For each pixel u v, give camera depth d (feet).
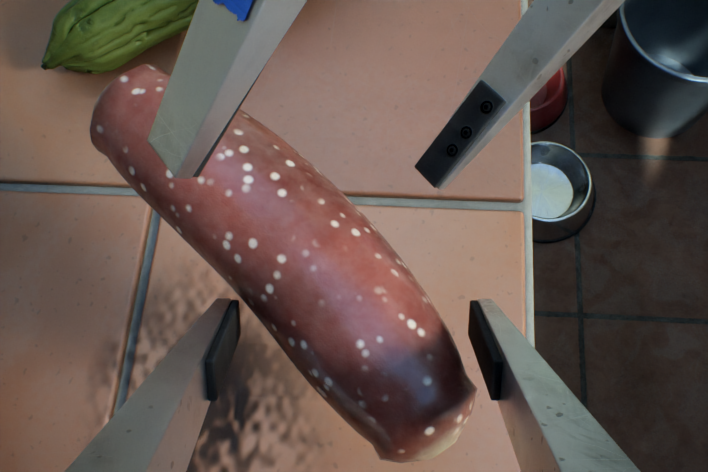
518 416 0.422
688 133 4.034
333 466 0.785
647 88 3.569
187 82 0.370
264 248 0.512
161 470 0.359
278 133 0.945
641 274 3.745
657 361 3.573
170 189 0.536
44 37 1.026
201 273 0.879
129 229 0.905
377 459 0.785
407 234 0.882
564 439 0.362
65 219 0.916
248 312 0.857
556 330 3.660
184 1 0.922
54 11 1.042
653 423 3.464
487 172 0.906
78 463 0.337
